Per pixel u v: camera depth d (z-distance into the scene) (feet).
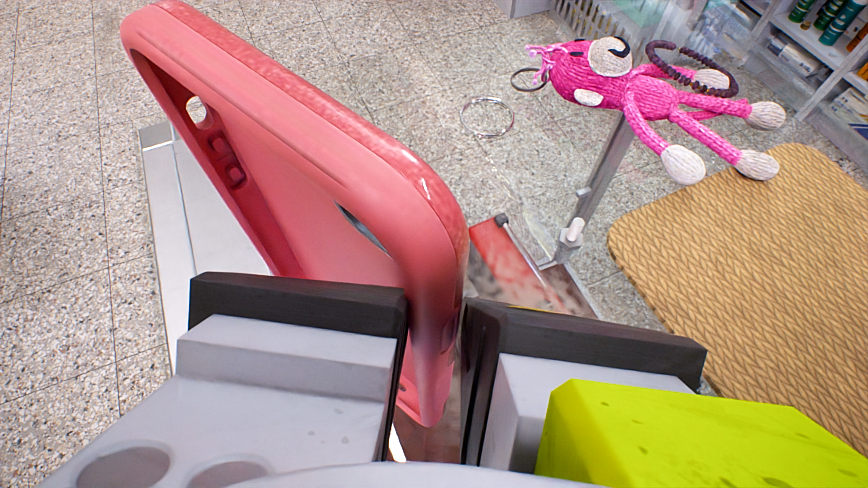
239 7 6.372
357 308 0.179
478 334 0.247
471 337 0.298
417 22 6.247
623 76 0.881
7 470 3.335
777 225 0.808
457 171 4.890
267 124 0.219
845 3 4.839
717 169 4.970
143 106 5.328
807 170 0.877
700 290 0.739
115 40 5.960
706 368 0.673
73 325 3.929
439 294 0.237
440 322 0.275
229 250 0.807
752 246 0.784
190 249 0.809
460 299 0.284
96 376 3.707
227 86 0.230
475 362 0.243
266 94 0.226
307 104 0.223
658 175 4.911
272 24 6.177
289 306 0.179
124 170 4.827
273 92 0.227
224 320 0.174
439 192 0.209
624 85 0.889
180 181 0.885
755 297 0.734
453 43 6.021
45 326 3.919
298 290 0.182
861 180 4.929
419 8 6.418
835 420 0.636
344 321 0.180
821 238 0.795
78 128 5.133
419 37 6.076
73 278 4.162
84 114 5.249
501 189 4.775
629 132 1.700
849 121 4.897
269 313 0.179
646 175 4.908
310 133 0.213
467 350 0.307
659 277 0.750
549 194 4.752
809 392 0.656
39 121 5.182
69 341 3.855
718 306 0.725
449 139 5.129
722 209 0.824
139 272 4.206
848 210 0.828
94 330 3.909
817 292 0.741
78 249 4.320
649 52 0.965
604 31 6.013
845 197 0.844
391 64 5.780
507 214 4.612
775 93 5.634
